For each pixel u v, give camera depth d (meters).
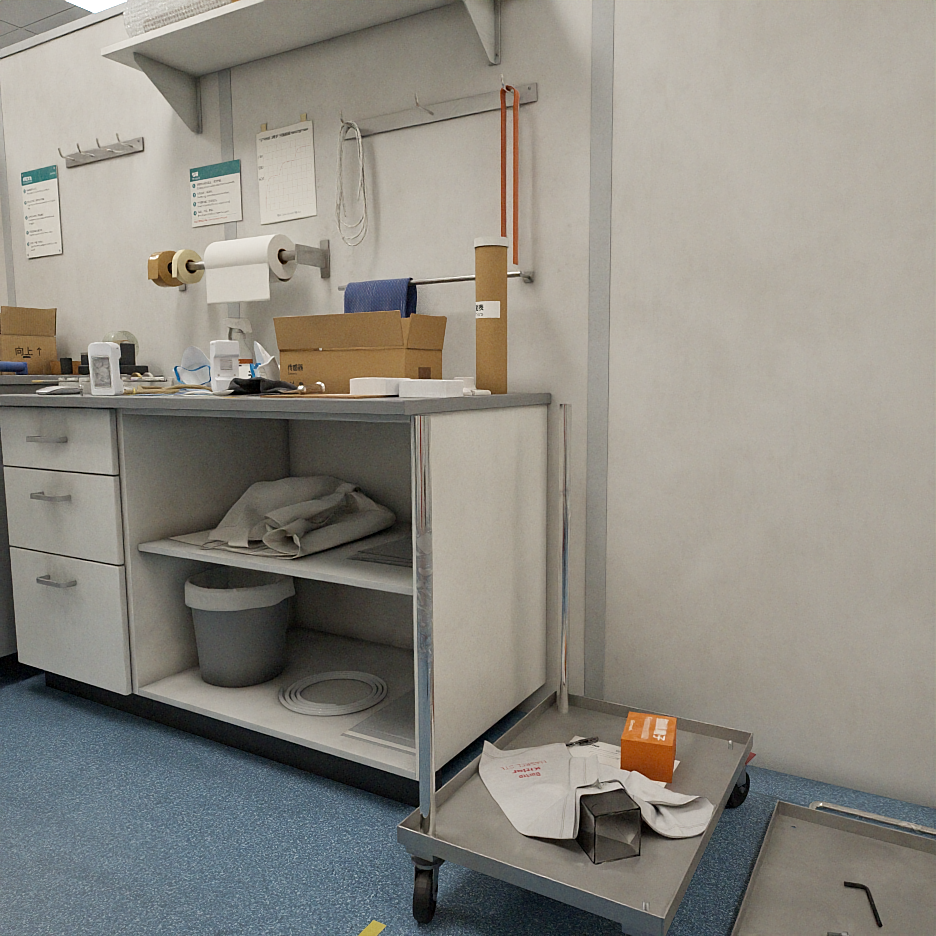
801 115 1.499
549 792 1.329
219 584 1.986
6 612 2.112
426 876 1.196
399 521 2.076
